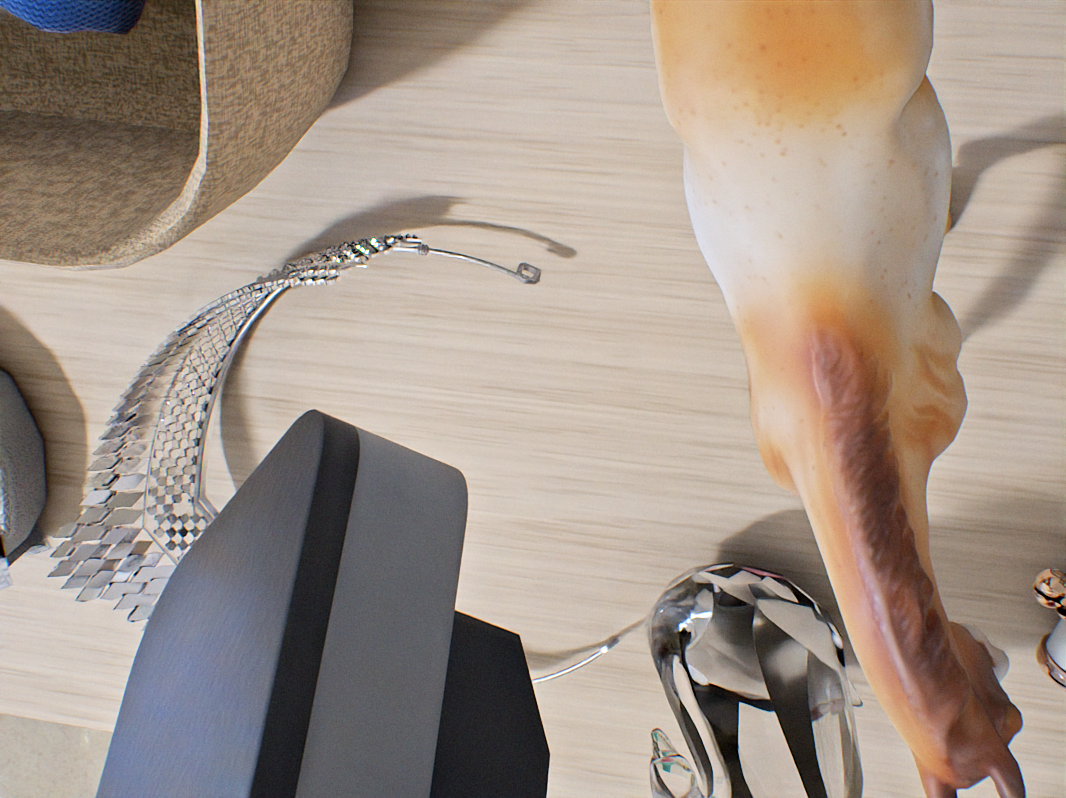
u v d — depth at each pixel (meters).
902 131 0.294
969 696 0.306
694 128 0.298
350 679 0.061
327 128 0.450
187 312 0.484
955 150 0.410
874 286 0.306
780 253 0.304
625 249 0.442
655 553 0.477
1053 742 0.469
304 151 0.455
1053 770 0.473
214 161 0.354
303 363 0.481
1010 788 0.305
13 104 0.459
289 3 0.376
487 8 0.426
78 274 0.489
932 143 0.302
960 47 0.400
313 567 0.063
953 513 0.449
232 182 0.370
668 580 0.480
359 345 0.474
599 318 0.452
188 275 0.479
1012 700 0.467
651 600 0.484
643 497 0.471
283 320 0.477
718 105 0.292
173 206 0.362
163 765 0.069
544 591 0.492
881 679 0.303
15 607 0.546
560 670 0.502
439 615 0.065
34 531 0.530
